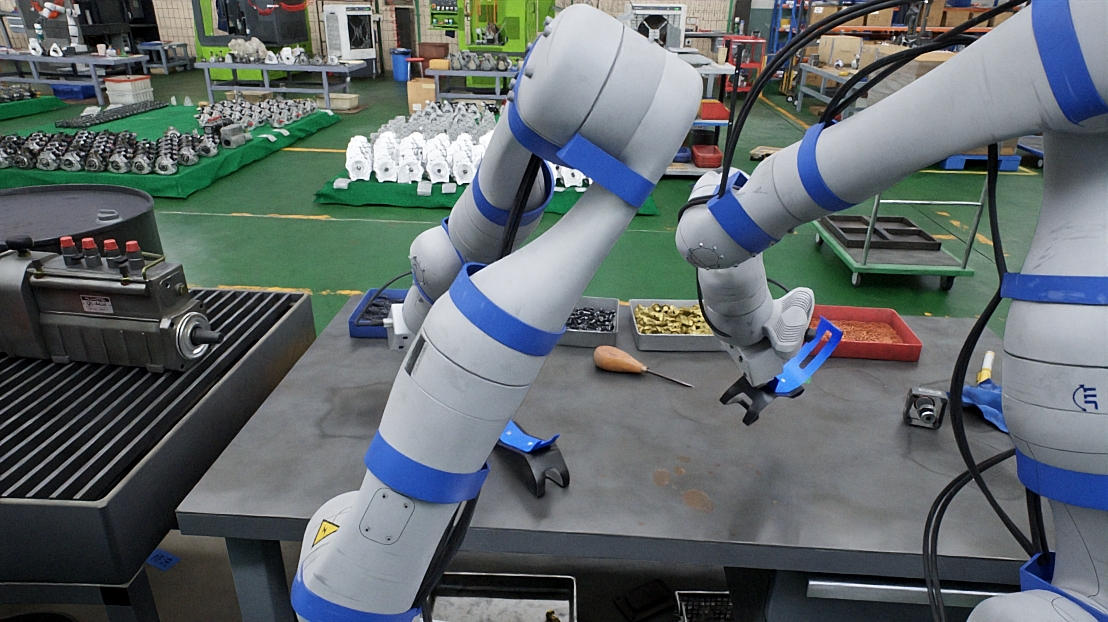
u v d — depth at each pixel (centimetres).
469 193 59.5
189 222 467.0
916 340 129.1
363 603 53.2
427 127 627.7
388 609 54.3
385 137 549.6
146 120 724.1
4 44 1376.0
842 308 141.5
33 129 665.9
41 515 89.9
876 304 362.3
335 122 822.7
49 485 93.5
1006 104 45.8
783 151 61.9
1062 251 48.4
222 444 117.6
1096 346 45.2
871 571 85.6
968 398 115.1
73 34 975.5
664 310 140.0
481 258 64.9
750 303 76.0
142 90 921.3
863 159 54.8
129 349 118.9
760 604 98.0
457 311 47.6
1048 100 44.0
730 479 95.9
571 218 48.1
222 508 88.9
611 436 104.5
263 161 632.8
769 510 90.3
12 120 784.8
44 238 167.2
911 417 110.6
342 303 352.1
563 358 126.5
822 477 96.7
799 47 53.3
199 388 117.4
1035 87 44.3
